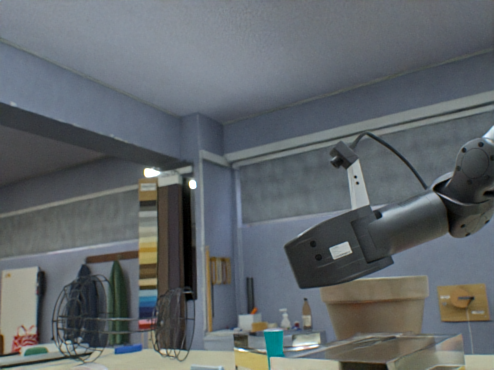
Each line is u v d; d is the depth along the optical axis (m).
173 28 2.340
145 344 3.314
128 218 4.094
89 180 4.416
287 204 3.287
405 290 0.978
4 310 4.753
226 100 3.239
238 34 2.424
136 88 2.986
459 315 2.634
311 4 2.203
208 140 3.470
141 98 3.139
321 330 3.004
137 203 4.072
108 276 4.187
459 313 2.635
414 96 2.910
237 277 3.471
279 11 2.245
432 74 2.873
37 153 4.177
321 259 0.583
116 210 4.200
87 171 4.453
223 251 3.404
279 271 3.295
